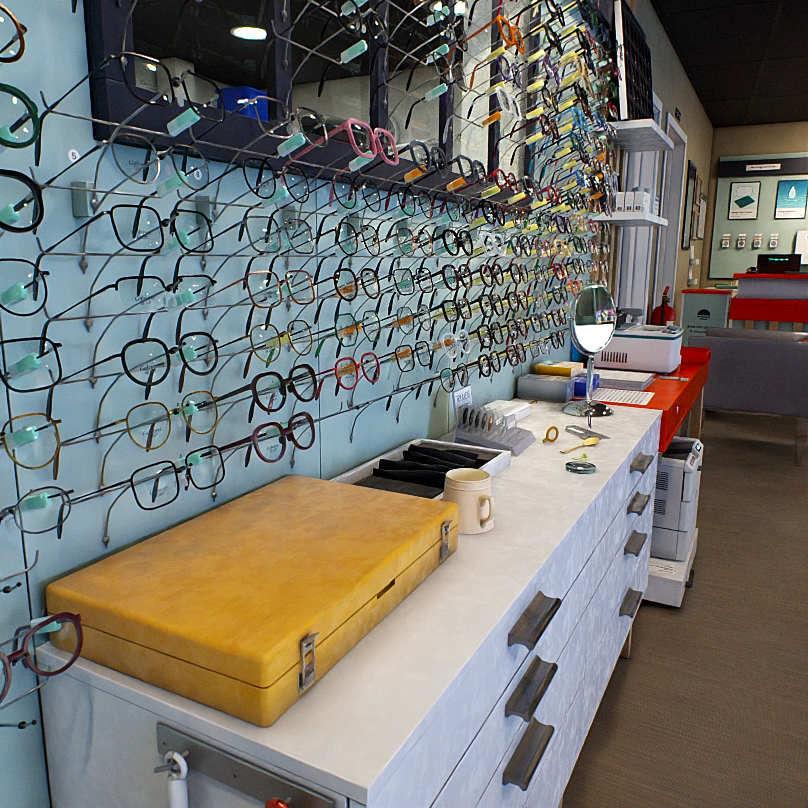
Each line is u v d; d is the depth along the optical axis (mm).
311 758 588
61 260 738
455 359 1640
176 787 634
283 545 848
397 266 1391
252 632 651
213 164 919
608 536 1406
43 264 721
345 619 730
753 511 3314
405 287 1140
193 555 818
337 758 588
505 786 915
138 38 4265
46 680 718
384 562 806
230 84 5376
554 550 1015
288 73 998
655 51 3845
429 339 1554
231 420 1000
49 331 734
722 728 1778
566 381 2033
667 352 2518
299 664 659
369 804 564
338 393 1244
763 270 5428
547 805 1151
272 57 973
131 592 727
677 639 2193
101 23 726
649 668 2036
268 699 620
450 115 1480
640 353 2564
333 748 600
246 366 992
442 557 948
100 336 766
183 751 653
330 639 706
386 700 665
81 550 796
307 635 664
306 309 1134
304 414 936
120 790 719
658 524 2482
